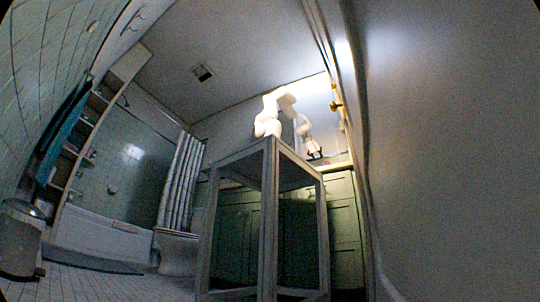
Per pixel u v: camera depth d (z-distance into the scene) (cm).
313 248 88.8
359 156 55.6
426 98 7.5
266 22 176.3
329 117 192.6
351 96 35.5
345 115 76.5
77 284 38.2
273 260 43.7
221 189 141.6
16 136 22.6
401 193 16.6
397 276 19.5
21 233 19.8
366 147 37.7
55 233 71.4
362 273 70.8
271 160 57.6
